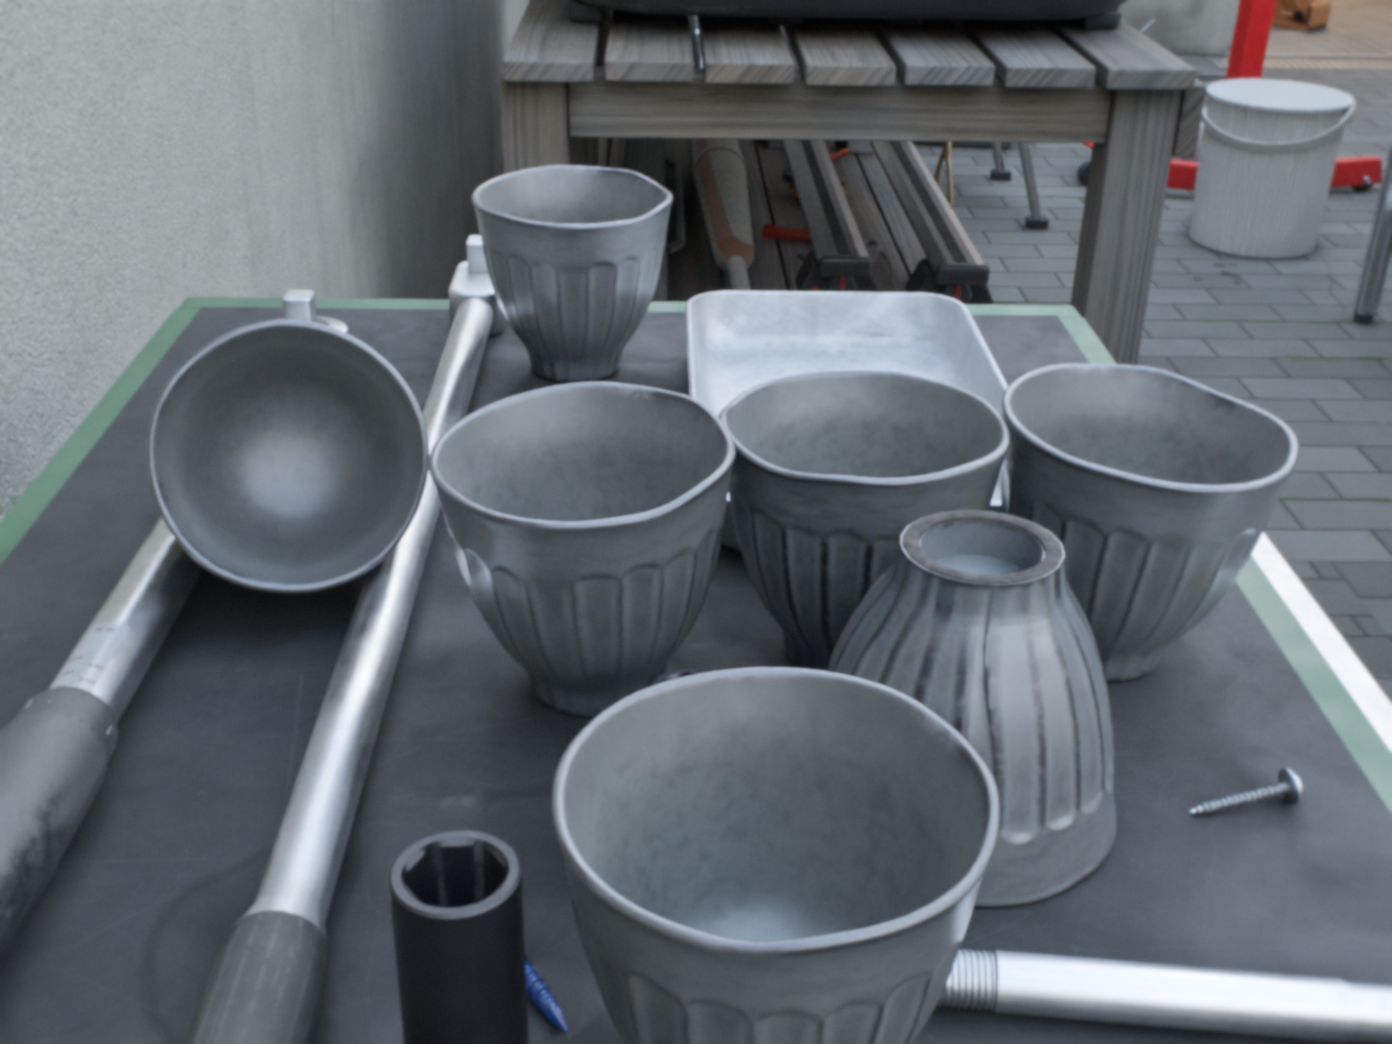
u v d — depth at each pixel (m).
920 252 2.480
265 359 0.513
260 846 0.406
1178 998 0.348
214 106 1.156
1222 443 0.485
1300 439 2.587
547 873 0.399
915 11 1.680
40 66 0.830
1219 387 2.785
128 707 0.462
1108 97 1.664
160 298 1.032
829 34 1.747
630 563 0.412
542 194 0.704
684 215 2.641
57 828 0.380
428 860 0.290
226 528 0.523
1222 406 0.486
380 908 0.386
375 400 0.523
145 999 0.358
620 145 3.063
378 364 0.495
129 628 0.457
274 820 0.416
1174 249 3.515
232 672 0.479
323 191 1.536
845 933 0.263
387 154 1.901
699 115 1.664
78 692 0.419
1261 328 3.062
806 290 2.156
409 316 0.765
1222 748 0.453
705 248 2.479
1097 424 0.501
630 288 0.662
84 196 0.894
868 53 1.652
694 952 0.267
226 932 0.378
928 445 0.492
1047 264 3.403
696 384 0.624
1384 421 2.659
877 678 0.387
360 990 0.361
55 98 0.851
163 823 0.414
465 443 0.454
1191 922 0.387
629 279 0.659
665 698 0.331
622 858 0.328
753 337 0.726
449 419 0.608
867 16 1.691
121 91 0.955
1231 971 0.354
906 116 1.669
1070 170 4.123
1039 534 0.395
